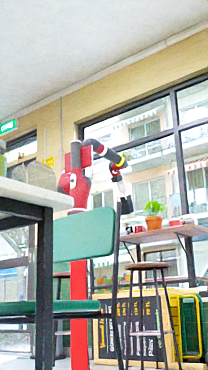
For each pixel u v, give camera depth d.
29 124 4.777
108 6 3.263
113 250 1.453
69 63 3.998
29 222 1.122
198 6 3.302
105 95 4.076
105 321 3.111
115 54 3.885
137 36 3.639
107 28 3.519
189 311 2.999
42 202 1.053
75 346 2.323
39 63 3.979
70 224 1.644
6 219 1.195
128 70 3.951
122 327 3.002
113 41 3.694
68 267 3.868
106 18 3.397
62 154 4.287
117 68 4.000
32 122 4.749
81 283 2.439
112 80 4.061
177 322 2.835
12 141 5.052
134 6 3.274
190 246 3.058
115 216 1.507
